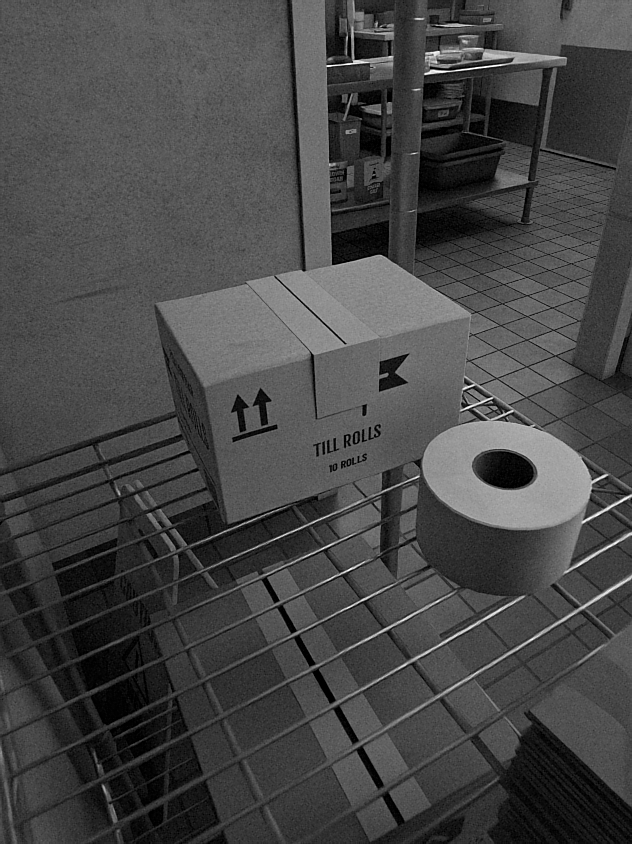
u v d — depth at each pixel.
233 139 1.206
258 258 1.365
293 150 1.279
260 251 1.358
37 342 1.216
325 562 0.644
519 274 3.118
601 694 0.216
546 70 3.230
